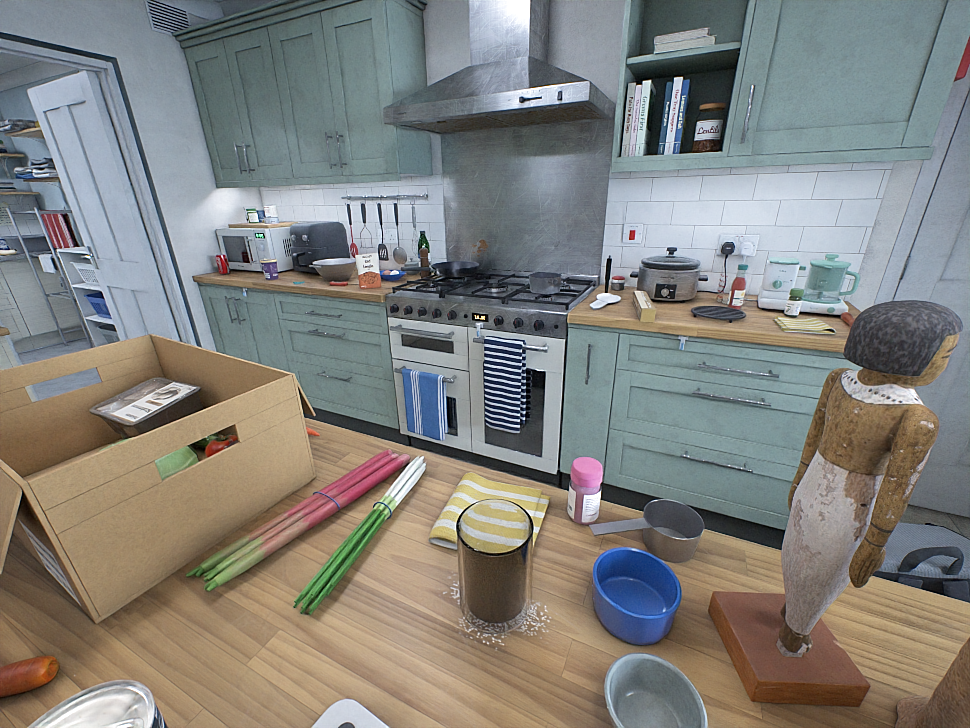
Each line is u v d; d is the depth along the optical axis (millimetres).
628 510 616
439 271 2202
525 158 2084
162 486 499
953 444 1752
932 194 1522
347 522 605
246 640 446
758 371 1434
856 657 417
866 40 1244
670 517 574
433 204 2388
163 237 2460
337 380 2413
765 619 423
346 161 2181
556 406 1818
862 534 319
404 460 710
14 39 1882
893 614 458
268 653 432
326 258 2484
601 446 1796
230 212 2786
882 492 292
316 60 2052
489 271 2350
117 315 2947
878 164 1539
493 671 412
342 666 419
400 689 398
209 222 2677
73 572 439
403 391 2193
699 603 475
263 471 613
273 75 2192
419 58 2082
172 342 793
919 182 1515
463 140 2189
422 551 552
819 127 1355
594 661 418
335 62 2011
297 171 2346
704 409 1558
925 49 1201
